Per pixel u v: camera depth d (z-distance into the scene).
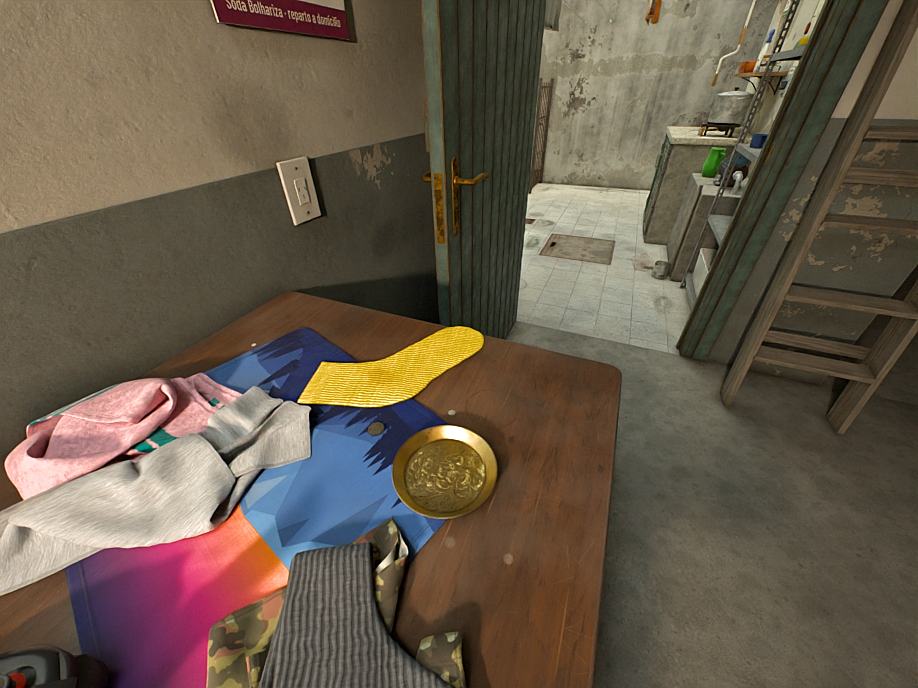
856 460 1.338
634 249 3.094
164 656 0.248
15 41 0.339
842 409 1.426
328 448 0.392
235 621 0.257
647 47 3.990
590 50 4.208
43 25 0.353
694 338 1.807
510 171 1.395
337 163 0.764
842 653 0.886
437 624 0.262
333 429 0.414
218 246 0.569
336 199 0.786
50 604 0.277
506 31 1.045
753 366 1.760
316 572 0.274
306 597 0.261
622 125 4.485
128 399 0.413
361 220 0.880
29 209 0.374
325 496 0.345
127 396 0.418
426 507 0.332
